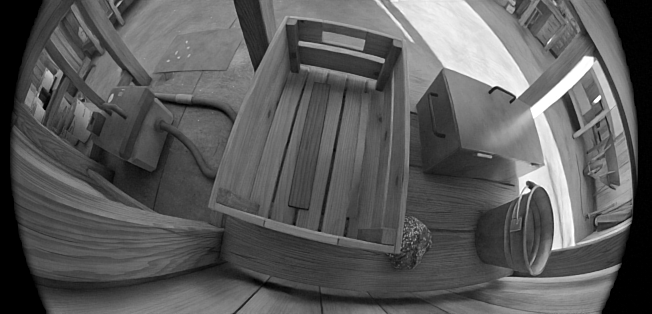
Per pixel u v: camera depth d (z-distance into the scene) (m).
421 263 0.384
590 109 0.591
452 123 0.340
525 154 0.316
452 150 0.336
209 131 0.690
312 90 0.490
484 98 0.356
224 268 0.417
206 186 0.621
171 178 0.618
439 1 1.175
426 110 0.457
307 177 0.416
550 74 0.290
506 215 0.307
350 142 0.461
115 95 0.472
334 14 0.956
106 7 0.876
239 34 0.873
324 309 0.321
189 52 0.833
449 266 0.379
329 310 0.319
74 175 0.326
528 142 0.329
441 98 0.385
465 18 1.139
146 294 0.144
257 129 0.374
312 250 0.389
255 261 0.373
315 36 0.420
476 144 0.312
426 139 0.450
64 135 0.358
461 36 1.018
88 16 0.217
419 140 0.486
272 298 0.325
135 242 0.140
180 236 0.235
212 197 0.250
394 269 0.380
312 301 0.356
